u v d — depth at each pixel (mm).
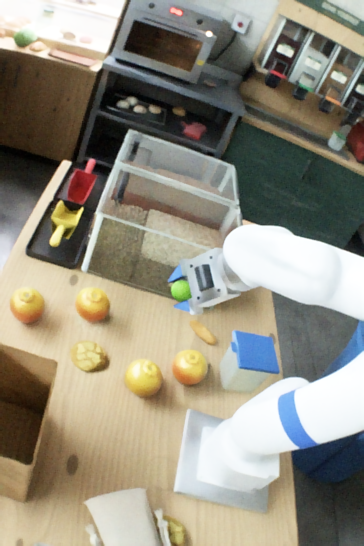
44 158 2894
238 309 1211
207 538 705
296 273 529
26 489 591
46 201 1250
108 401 858
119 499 661
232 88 2881
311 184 2907
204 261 713
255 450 582
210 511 750
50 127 2667
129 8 2187
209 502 765
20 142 2738
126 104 2726
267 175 2929
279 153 2813
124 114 2701
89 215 1257
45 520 630
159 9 2195
